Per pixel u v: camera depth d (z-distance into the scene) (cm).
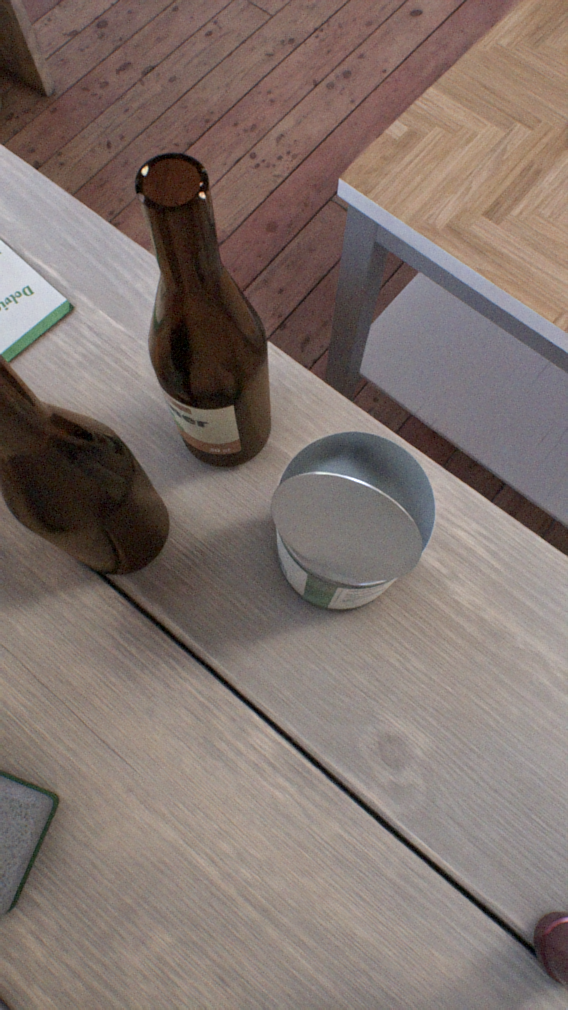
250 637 40.5
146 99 167.8
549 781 38.2
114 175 160.8
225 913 36.2
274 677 39.8
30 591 41.4
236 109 166.9
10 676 39.9
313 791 38.0
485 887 36.6
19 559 42.0
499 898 36.4
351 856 37.0
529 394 118.4
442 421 116.8
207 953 35.6
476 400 118.0
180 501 43.1
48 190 50.4
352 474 38.7
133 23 175.7
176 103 167.5
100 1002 34.9
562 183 73.8
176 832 37.4
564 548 133.6
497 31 80.6
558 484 113.3
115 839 37.3
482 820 37.6
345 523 27.7
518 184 73.7
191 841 37.2
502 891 36.5
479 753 38.6
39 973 35.3
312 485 26.7
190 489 43.4
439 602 41.2
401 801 37.9
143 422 44.8
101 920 36.1
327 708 39.3
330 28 175.1
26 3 178.0
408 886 36.6
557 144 75.4
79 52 172.7
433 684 39.8
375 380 119.2
